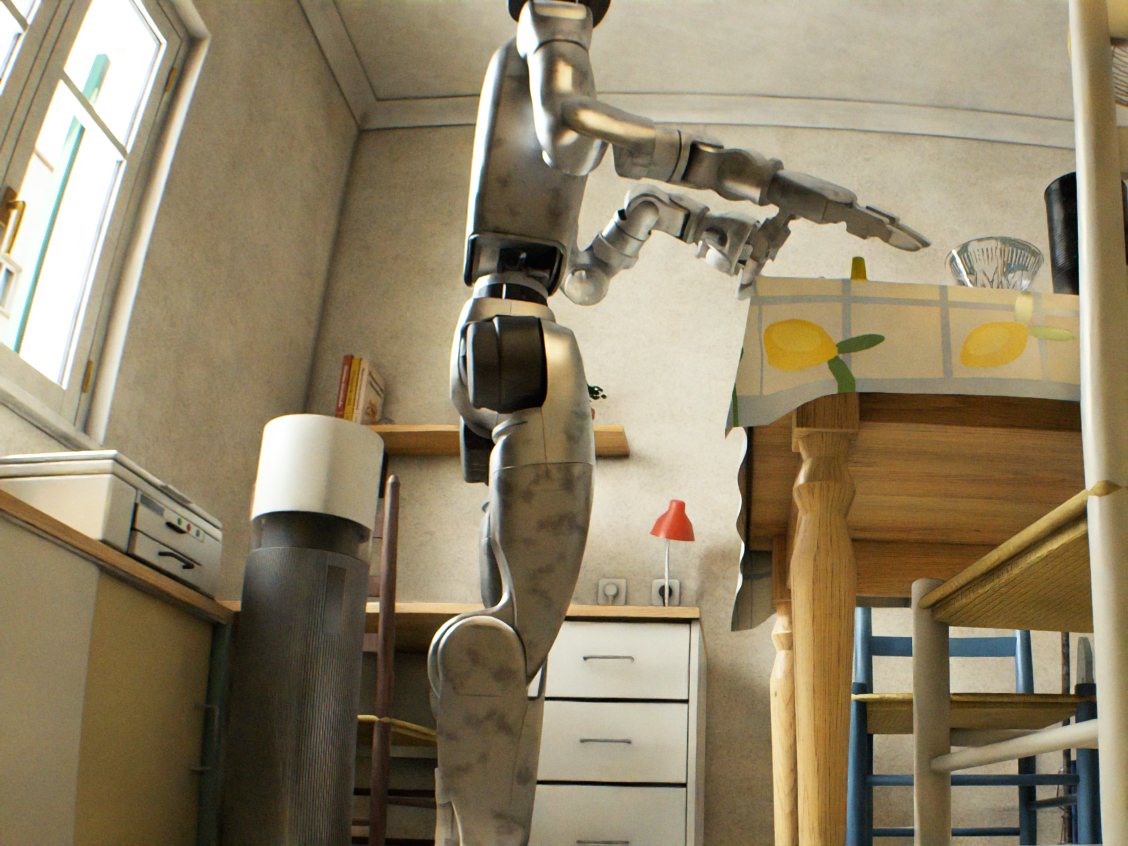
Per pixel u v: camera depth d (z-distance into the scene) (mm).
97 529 1468
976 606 1006
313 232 3028
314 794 1738
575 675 2432
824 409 1065
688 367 3240
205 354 2423
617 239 1397
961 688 3138
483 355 969
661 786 2435
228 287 2507
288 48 2637
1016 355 1035
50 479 1474
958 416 1100
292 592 1763
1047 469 1489
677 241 3316
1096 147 746
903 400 1098
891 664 3132
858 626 2168
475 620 933
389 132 3306
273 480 1799
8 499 1187
